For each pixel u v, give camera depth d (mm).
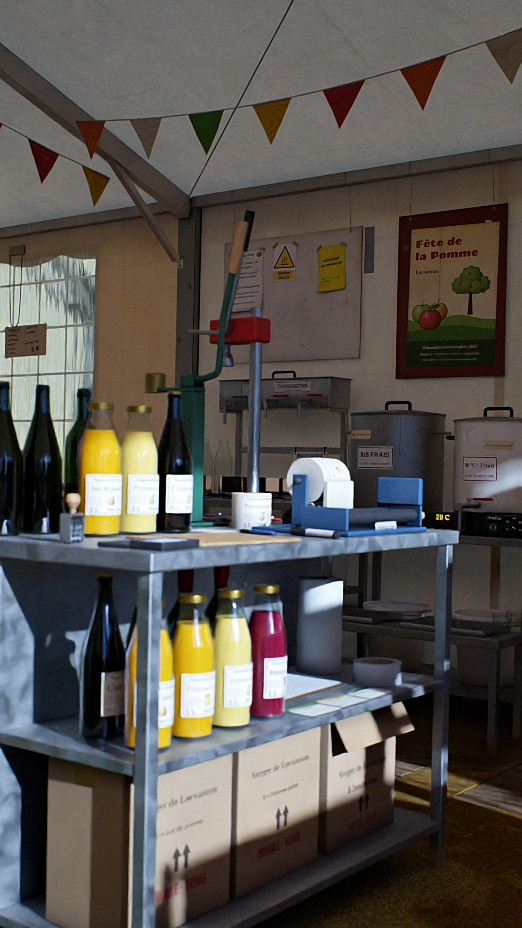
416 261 4971
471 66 4218
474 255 4804
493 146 4734
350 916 2438
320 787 2485
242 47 4407
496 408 4370
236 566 2684
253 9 4165
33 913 2116
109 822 1979
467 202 4852
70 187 5912
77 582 2272
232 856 2213
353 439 4603
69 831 2044
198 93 4798
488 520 4189
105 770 1987
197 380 2693
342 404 4967
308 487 2593
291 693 2501
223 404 5138
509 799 3331
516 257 4716
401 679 2718
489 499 4127
